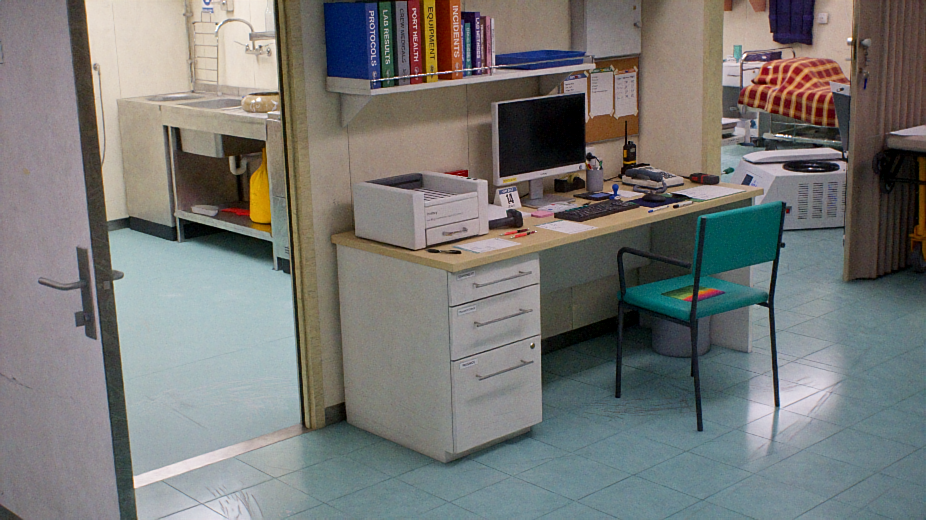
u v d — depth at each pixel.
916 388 5.066
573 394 5.126
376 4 4.387
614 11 5.462
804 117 10.238
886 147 6.588
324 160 4.656
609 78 5.630
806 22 11.200
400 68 4.505
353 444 4.671
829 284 6.661
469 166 5.156
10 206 3.295
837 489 4.150
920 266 6.787
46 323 3.271
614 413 4.901
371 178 4.820
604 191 5.415
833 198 8.477
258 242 8.087
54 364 3.283
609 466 4.401
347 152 4.722
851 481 4.208
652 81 5.734
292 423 4.901
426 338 4.413
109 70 8.385
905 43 6.558
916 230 6.714
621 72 5.678
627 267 5.792
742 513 3.997
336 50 4.526
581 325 5.791
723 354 5.571
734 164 10.441
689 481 4.252
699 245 4.527
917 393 5.011
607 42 5.463
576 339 5.780
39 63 3.019
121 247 8.068
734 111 11.805
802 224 7.946
